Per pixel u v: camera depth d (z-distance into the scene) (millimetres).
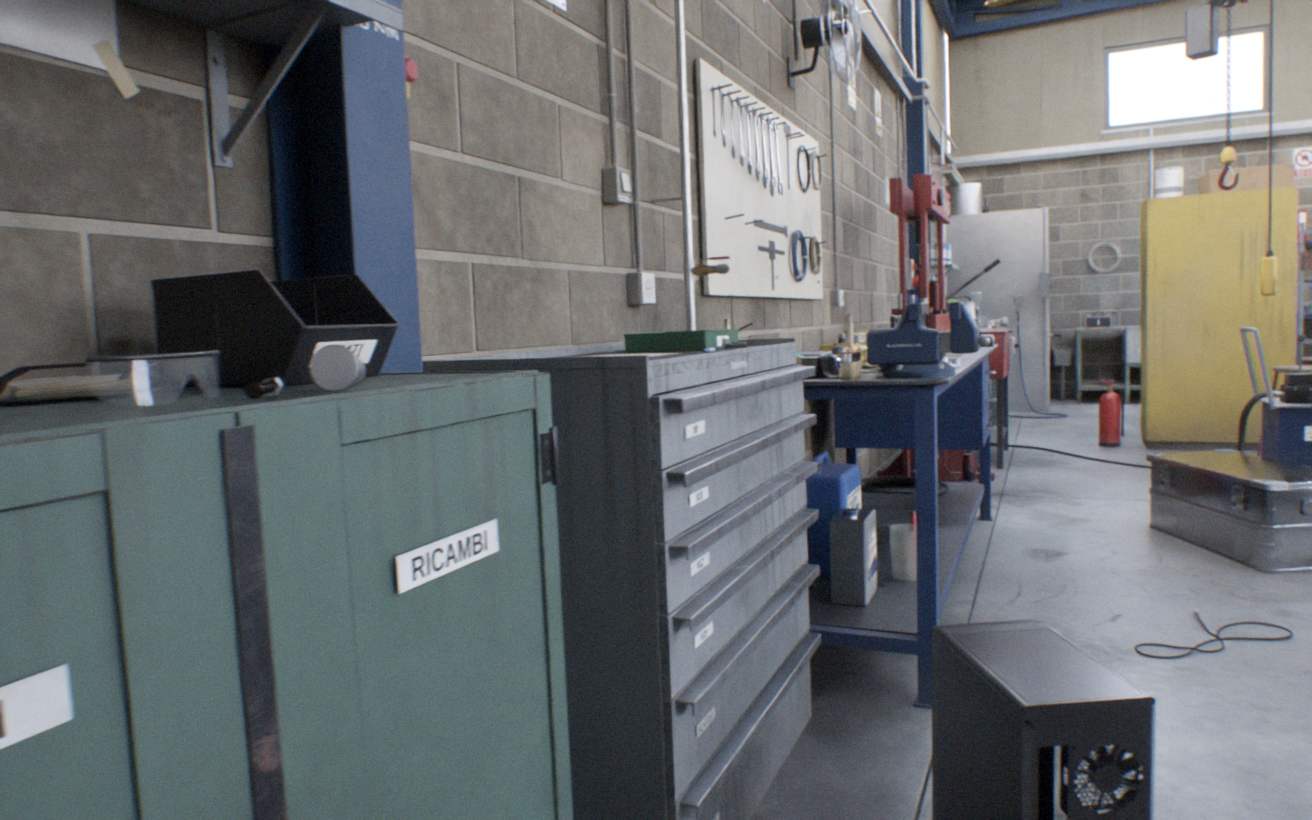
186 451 602
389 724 793
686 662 1501
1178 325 6134
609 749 1497
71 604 534
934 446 2256
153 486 579
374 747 774
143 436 573
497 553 952
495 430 951
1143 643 2660
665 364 1468
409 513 822
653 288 2483
